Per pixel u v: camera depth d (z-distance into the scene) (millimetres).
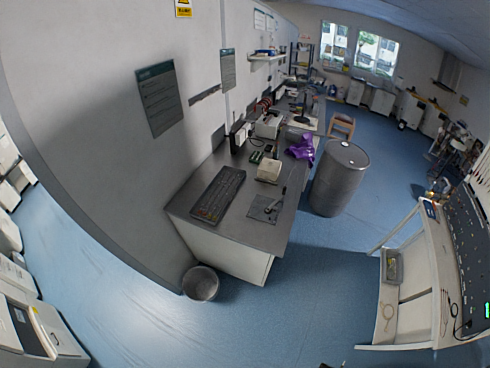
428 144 3257
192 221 830
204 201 913
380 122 3822
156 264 916
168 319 1117
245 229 800
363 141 2996
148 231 806
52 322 623
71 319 877
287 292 1302
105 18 262
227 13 775
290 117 1625
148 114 616
